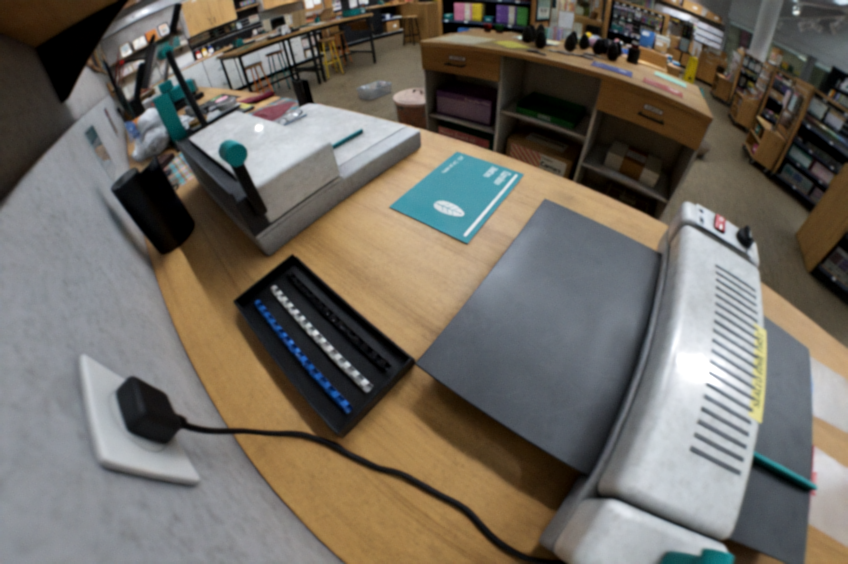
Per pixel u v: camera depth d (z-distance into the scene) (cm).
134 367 17.2
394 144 53.9
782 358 18.5
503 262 33.5
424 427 26.0
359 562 17.2
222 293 38.3
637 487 12.8
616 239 34.5
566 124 137.4
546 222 37.4
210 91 136.7
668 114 93.8
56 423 5.5
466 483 22.1
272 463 23.5
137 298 27.5
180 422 14.5
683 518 10.1
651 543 9.5
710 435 13.4
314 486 22.2
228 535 10.8
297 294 37.1
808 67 225.6
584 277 31.1
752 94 259.8
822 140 125.4
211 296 38.0
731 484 10.0
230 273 40.8
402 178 53.2
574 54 125.0
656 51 197.1
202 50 388.9
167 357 25.2
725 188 187.7
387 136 56.4
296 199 41.8
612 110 111.4
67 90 26.4
